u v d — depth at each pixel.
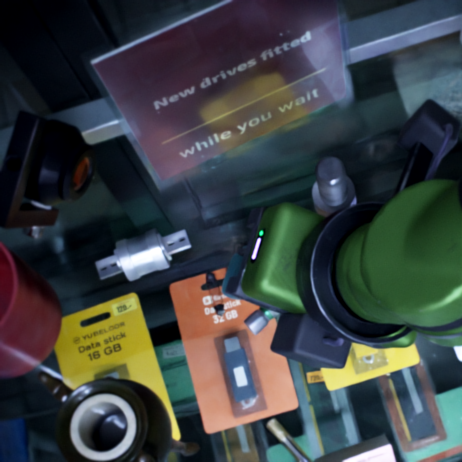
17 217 0.735
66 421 0.662
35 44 1.046
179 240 0.773
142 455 0.650
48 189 0.757
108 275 0.767
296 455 0.731
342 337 0.539
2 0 0.965
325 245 0.535
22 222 0.745
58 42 1.055
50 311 0.750
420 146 0.569
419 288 0.453
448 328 0.466
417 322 0.461
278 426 0.739
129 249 0.759
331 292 0.533
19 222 0.740
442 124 0.567
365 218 0.544
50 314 0.750
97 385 0.665
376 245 0.474
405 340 0.576
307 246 0.537
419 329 0.478
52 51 1.066
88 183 0.788
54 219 0.793
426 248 0.453
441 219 0.445
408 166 0.563
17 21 1.001
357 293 0.506
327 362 0.568
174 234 0.771
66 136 0.758
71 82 1.133
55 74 1.108
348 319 0.537
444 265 0.448
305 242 0.552
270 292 0.549
